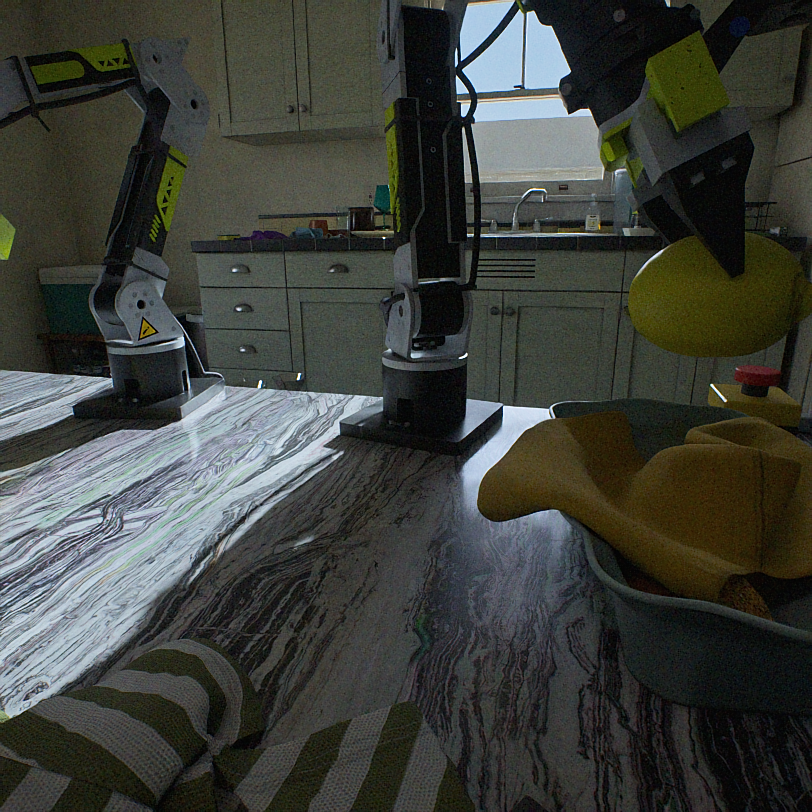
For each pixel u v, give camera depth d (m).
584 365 2.217
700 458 0.331
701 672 0.234
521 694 0.261
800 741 0.230
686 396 2.144
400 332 0.571
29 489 0.481
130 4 2.858
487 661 0.282
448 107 0.528
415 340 0.611
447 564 0.366
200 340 2.952
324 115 2.475
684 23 0.280
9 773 0.180
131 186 0.672
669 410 0.459
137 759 0.195
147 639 0.299
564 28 0.298
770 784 0.212
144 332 0.669
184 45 0.657
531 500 0.300
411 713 0.248
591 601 0.326
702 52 0.218
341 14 2.338
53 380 0.857
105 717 0.211
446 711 0.252
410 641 0.297
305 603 0.329
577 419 0.432
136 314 0.657
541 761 0.226
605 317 2.135
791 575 0.279
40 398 0.760
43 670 0.276
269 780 0.216
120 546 0.391
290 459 0.541
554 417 0.427
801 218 2.013
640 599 0.218
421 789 0.212
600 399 2.233
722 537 0.297
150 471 0.517
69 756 0.194
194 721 0.219
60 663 0.281
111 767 0.190
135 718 0.210
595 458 0.418
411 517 0.428
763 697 0.237
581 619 0.311
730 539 0.294
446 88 0.525
